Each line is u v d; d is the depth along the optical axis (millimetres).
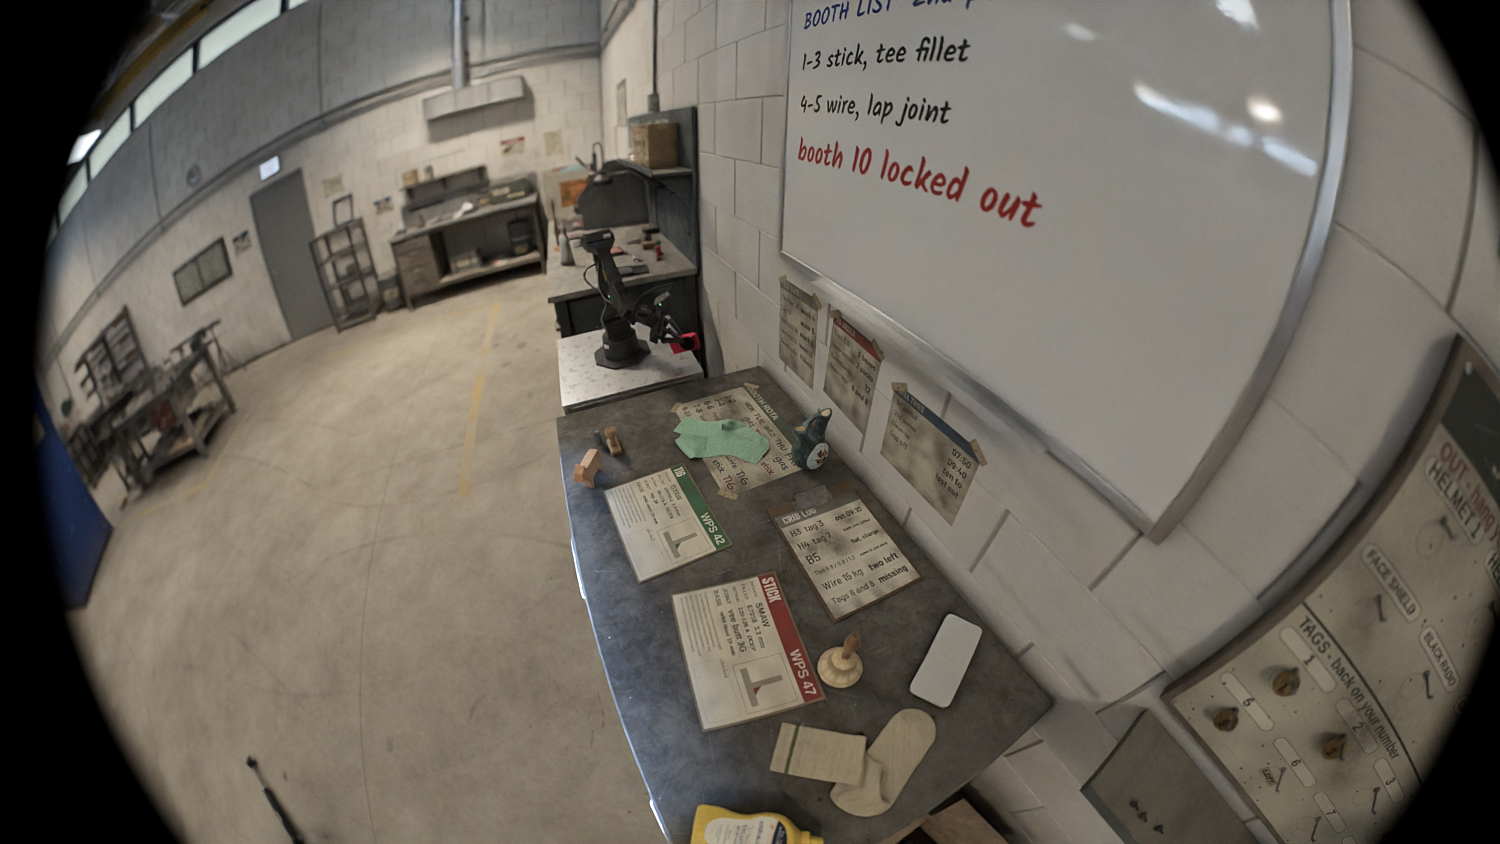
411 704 951
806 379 1239
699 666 676
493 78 3284
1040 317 525
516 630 1329
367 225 3328
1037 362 548
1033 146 444
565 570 1588
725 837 398
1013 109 446
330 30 1666
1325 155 120
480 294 3997
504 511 1794
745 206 1314
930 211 651
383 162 3073
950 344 699
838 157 817
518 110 3667
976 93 485
